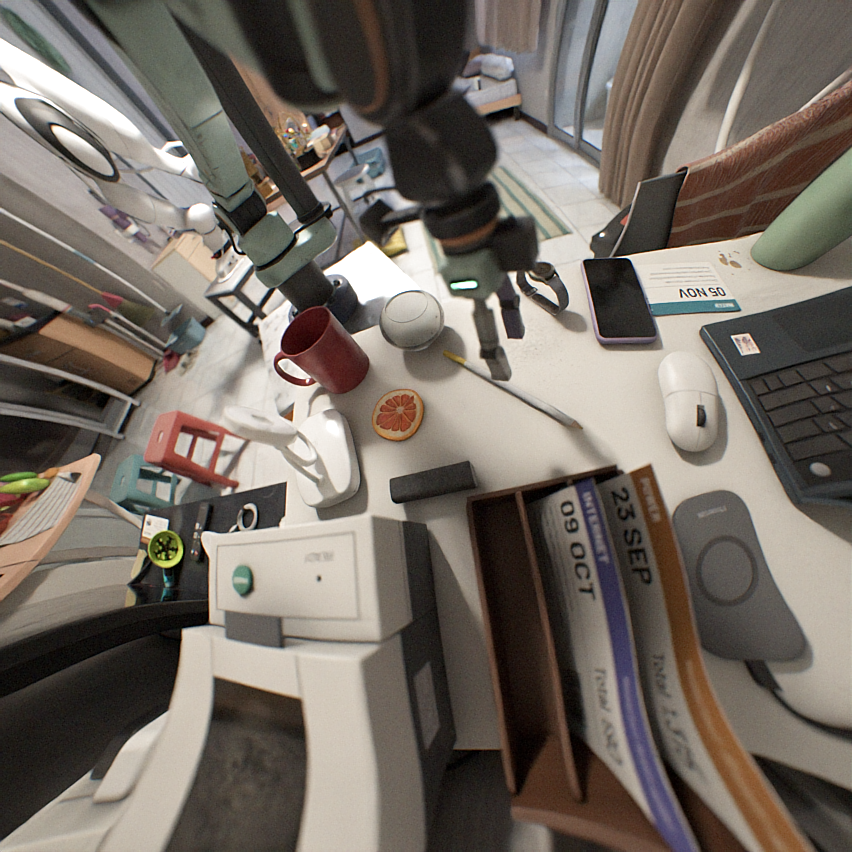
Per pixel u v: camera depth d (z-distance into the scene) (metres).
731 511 0.201
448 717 0.197
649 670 0.149
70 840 0.184
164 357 2.308
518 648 0.219
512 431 0.303
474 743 0.195
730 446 0.229
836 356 0.210
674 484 0.236
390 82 0.069
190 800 0.140
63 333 1.704
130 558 1.195
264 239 0.405
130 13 0.155
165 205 0.872
